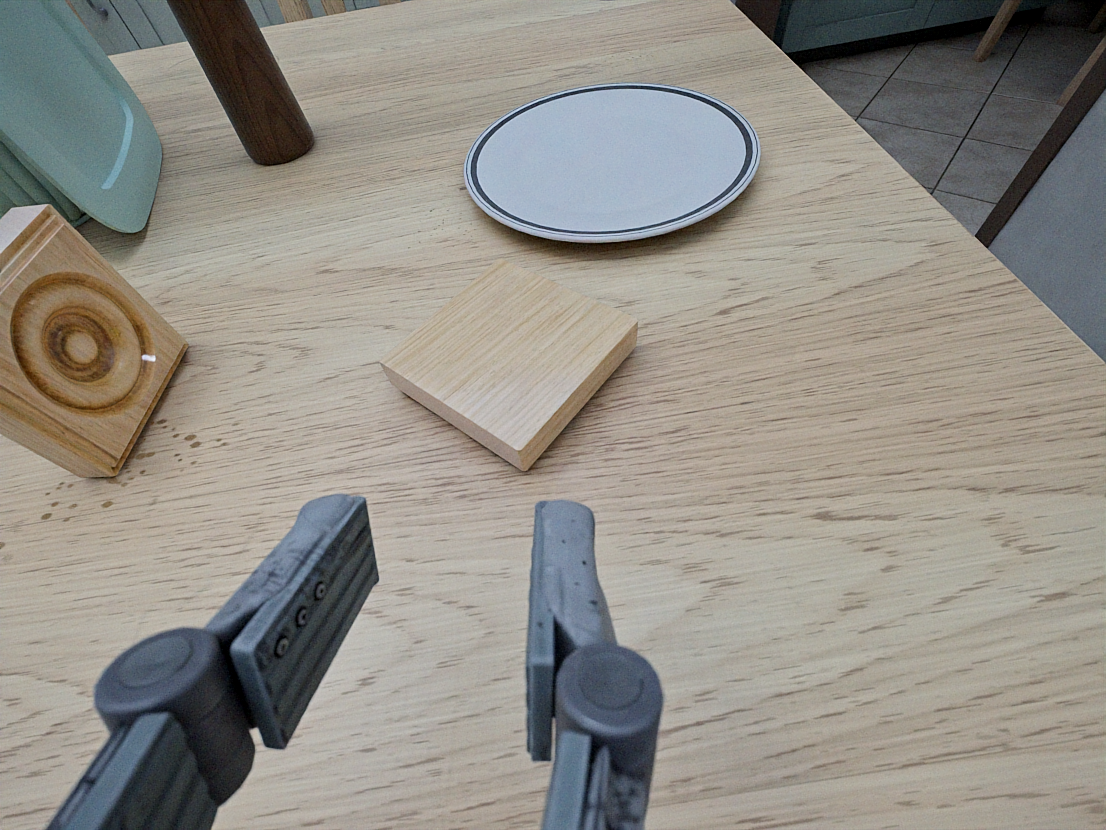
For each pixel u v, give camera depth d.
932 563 0.182
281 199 0.373
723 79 0.405
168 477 0.240
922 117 1.686
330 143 0.415
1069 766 0.146
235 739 0.078
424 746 0.166
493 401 0.216
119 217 0.341
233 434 0.251
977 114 1.665
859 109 1.756
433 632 0.187
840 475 0.204
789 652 0.170
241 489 0.232
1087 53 1.804
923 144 1.600
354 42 0.540
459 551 0.203
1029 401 0.214
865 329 0.245
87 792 0.057
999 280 0.254
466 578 0.197
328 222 0.349
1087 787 0.143
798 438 0.216
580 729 0.064
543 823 0.056
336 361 0.272
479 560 0.200
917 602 0.175
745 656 0.171
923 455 0.205
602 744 0.063
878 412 0.219
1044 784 0.145
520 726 0.167
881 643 0.169
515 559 0.199
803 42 1.871
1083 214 0.709
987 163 1.511
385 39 0.536
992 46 1.812
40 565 0.221
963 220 1.381
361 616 0.193
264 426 0.251
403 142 0.403
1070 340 0.229
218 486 0.234
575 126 0.373
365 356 0.272
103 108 0.382
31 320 0.206
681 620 0.180
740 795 0.151
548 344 0.232
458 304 0.254
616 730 0.063
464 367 0.229
